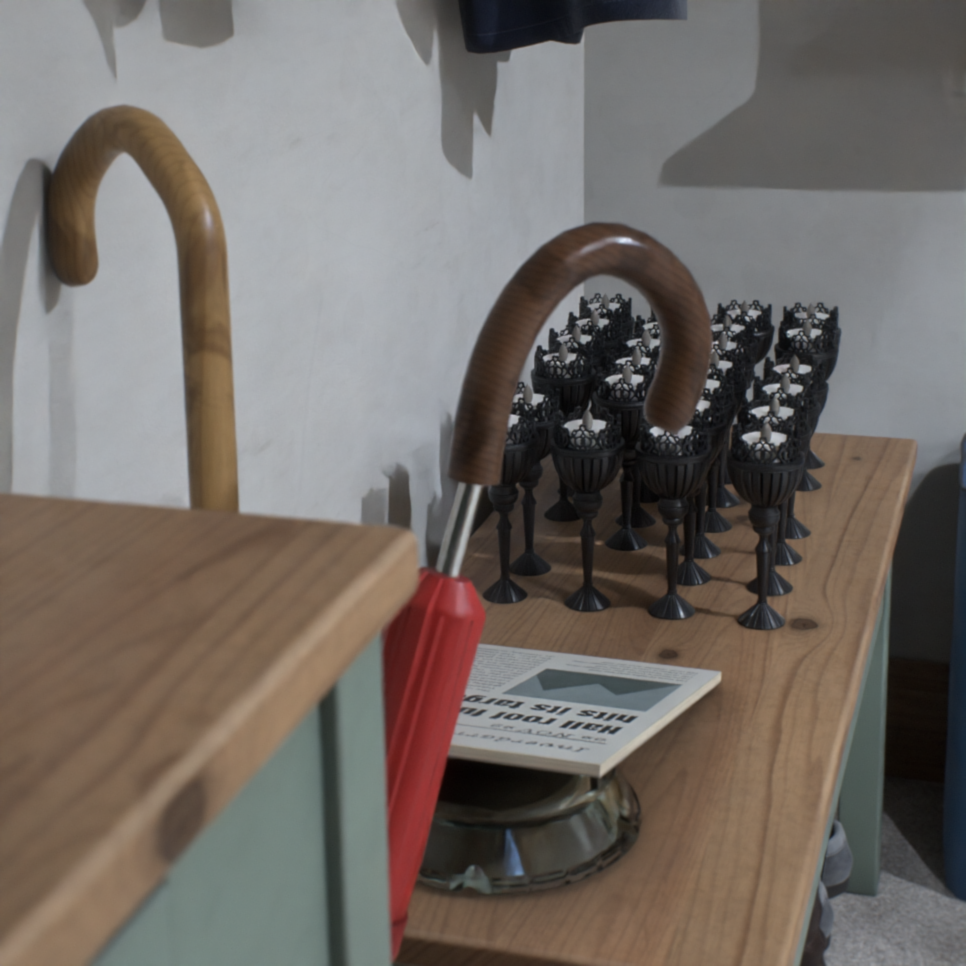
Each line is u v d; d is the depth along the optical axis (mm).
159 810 397
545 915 981
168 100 1067
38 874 367
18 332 927
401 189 1462
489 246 1707
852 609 1371
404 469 1514
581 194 2034
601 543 1513
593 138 2024
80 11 967
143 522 562
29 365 939
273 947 502
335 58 1310
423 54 1493
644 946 952
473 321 1673
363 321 1398
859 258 1974
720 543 1508
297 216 1261
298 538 545
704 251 2021
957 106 1903
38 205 938
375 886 561
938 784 2085
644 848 1045
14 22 907
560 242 819
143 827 390
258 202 1197
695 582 1421
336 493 1367
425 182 1518
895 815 2019
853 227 1967
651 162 2012
